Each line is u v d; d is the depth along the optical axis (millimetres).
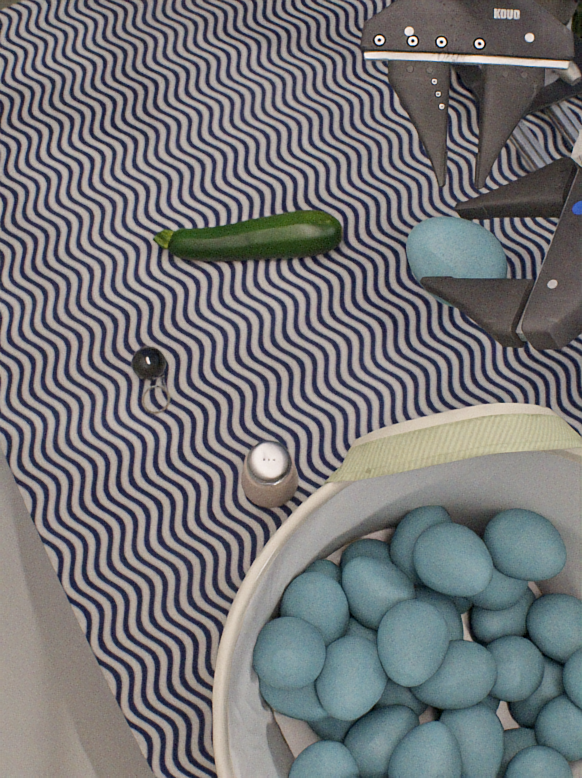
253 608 519
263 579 508
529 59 475
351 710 597
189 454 805
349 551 730
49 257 865
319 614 644
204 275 861
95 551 775
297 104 928
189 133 914
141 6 971
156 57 946
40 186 891
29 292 853
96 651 747
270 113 924
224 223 880
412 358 839
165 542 779
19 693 492
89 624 755
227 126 917
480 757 617
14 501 747
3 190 889
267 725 666
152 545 778
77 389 822
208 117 921
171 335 841
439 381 832
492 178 904
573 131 903
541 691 683
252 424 815
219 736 457
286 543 515
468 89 941
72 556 773
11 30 959
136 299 852
